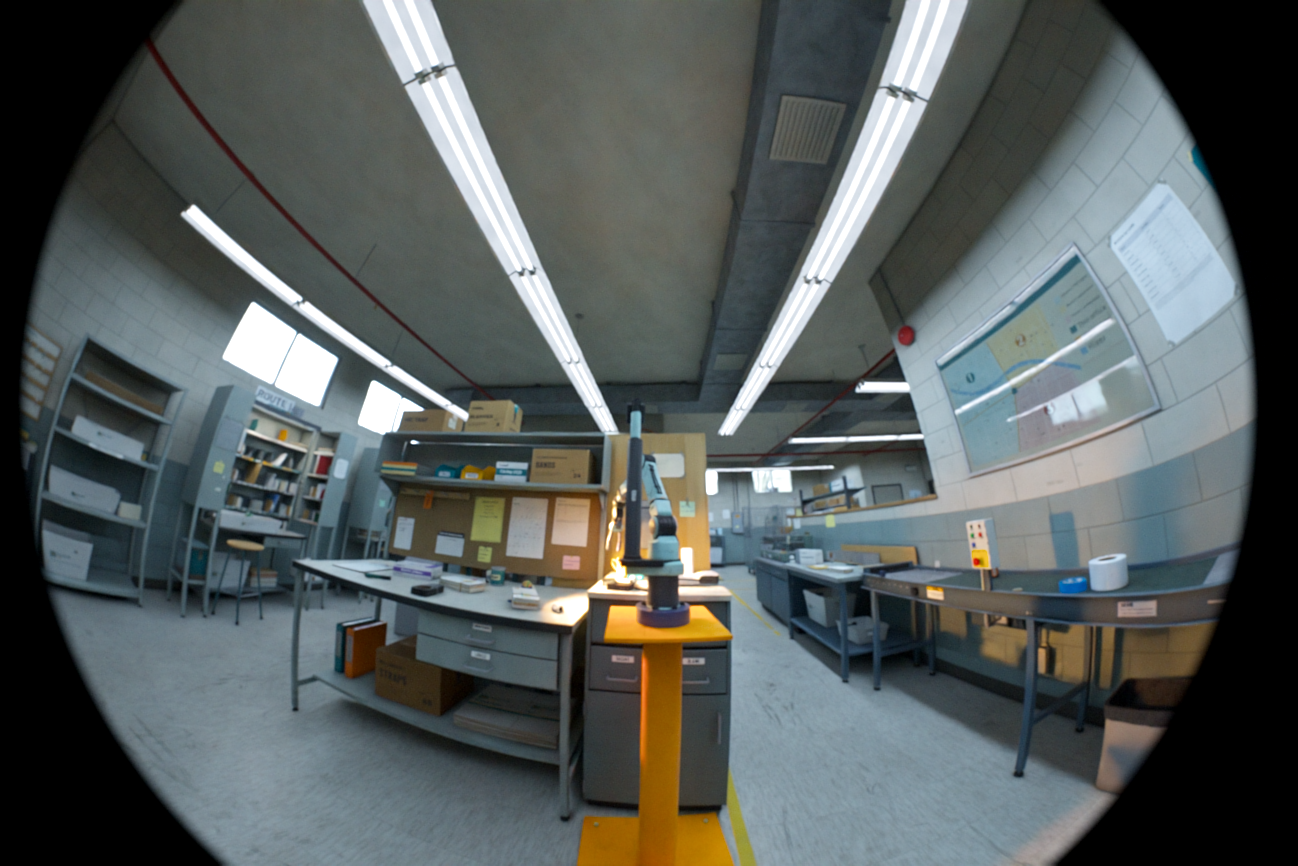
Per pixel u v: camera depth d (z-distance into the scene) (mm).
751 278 2261
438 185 1819
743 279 2276
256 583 1863
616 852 568
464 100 967
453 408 4413
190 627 897
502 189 1405
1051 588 689
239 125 936
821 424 6021
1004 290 1227
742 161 1617
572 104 1418
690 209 2089
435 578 1459
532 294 2148
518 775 930
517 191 1937
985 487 1410
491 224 1612
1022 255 1062
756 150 1368
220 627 1125
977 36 649
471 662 970
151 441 1158
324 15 637
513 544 1742
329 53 840
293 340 2730
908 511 2114
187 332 1481
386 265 2463
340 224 1958
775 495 9669
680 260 2556
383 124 1339
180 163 872
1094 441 743
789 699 1591
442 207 1991
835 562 2774
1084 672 477
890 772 754
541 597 1377
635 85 1328
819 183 1492
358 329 3374
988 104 932
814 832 568
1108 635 458
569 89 1338
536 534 1759
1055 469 952
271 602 1930
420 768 821
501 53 1116
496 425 1820
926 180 1576
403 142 1482
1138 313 483
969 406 1564
